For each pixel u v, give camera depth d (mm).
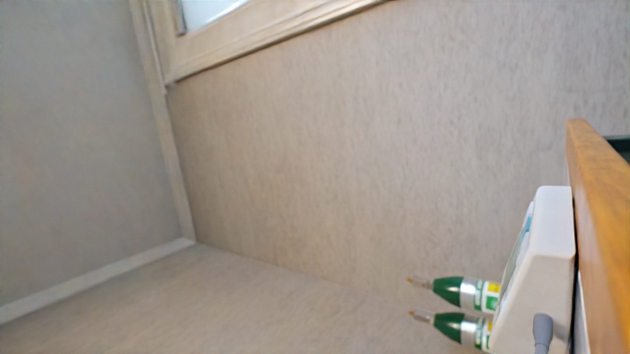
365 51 958
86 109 1559
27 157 1390
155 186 1838
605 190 164
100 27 1597
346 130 1070
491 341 263
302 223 1322
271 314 1126
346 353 894
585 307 150
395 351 879
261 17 1171
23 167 1380
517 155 770
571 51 663
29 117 1391
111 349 1043
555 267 207
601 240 116
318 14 997
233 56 1312
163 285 1459
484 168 824
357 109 1023
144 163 1785
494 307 689
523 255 234
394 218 1033
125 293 1427
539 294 221
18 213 1371
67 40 1491
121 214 1697
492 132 793
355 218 1136
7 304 1351
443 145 877
